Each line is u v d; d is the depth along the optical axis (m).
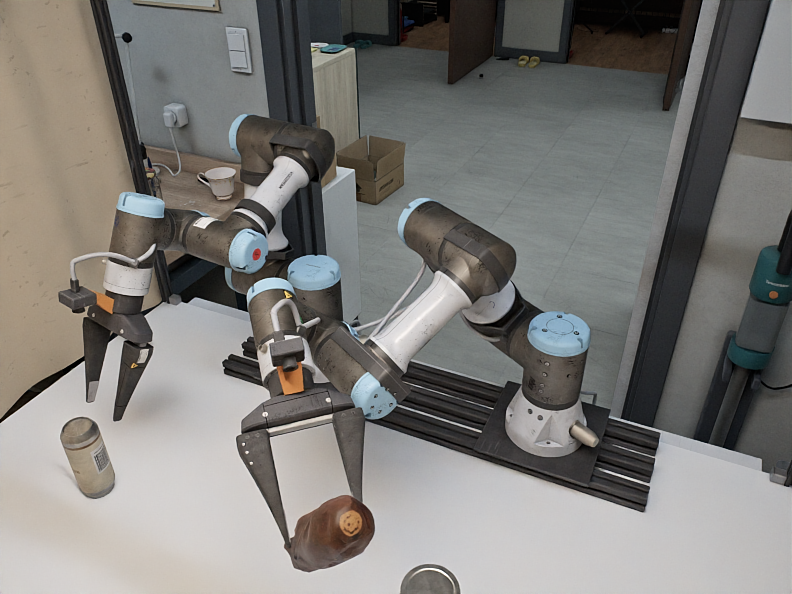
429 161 4.505
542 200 3.984
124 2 2.003
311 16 5.156
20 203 1.134
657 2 7.667
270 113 1.957
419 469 1.081
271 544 0.967
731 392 1.656
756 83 1.305
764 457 1.823
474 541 0.967
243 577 0.924
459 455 1.105
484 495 1.036
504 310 1.026
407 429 1.139
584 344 0.967
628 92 5.725
